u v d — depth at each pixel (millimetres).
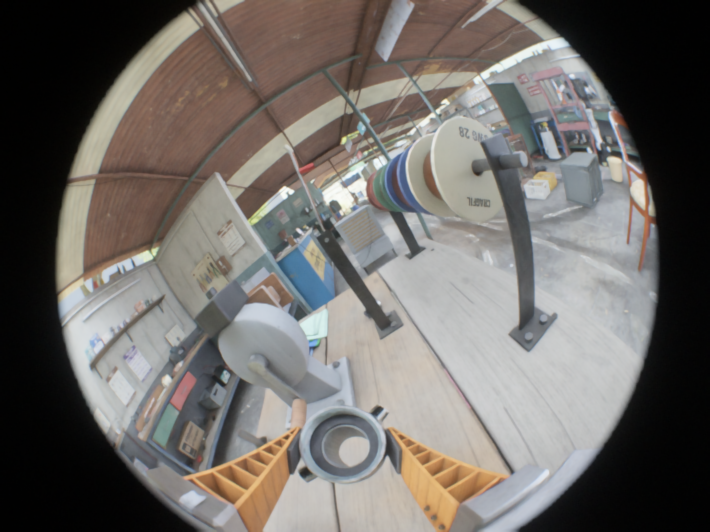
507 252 1283
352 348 351
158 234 1597
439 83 2920
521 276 141
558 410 64
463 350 212
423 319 309
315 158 5207
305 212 6064
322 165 6164
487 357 180
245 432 193
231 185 2687
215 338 2123
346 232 2482
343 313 487
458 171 138
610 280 340
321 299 2329
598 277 447
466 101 3633
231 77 798
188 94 591
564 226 926
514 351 159
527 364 133
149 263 1518
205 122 1061
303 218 6112
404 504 76
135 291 1135
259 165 2991
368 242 2563
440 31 973
